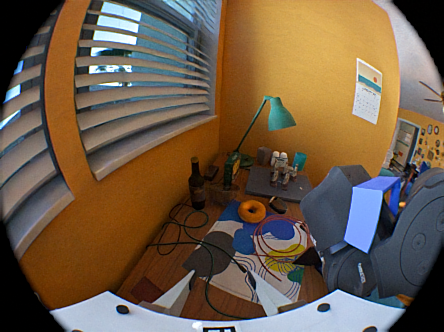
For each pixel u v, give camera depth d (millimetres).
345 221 63
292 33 491
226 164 531
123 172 260
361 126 599
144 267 244
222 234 381
